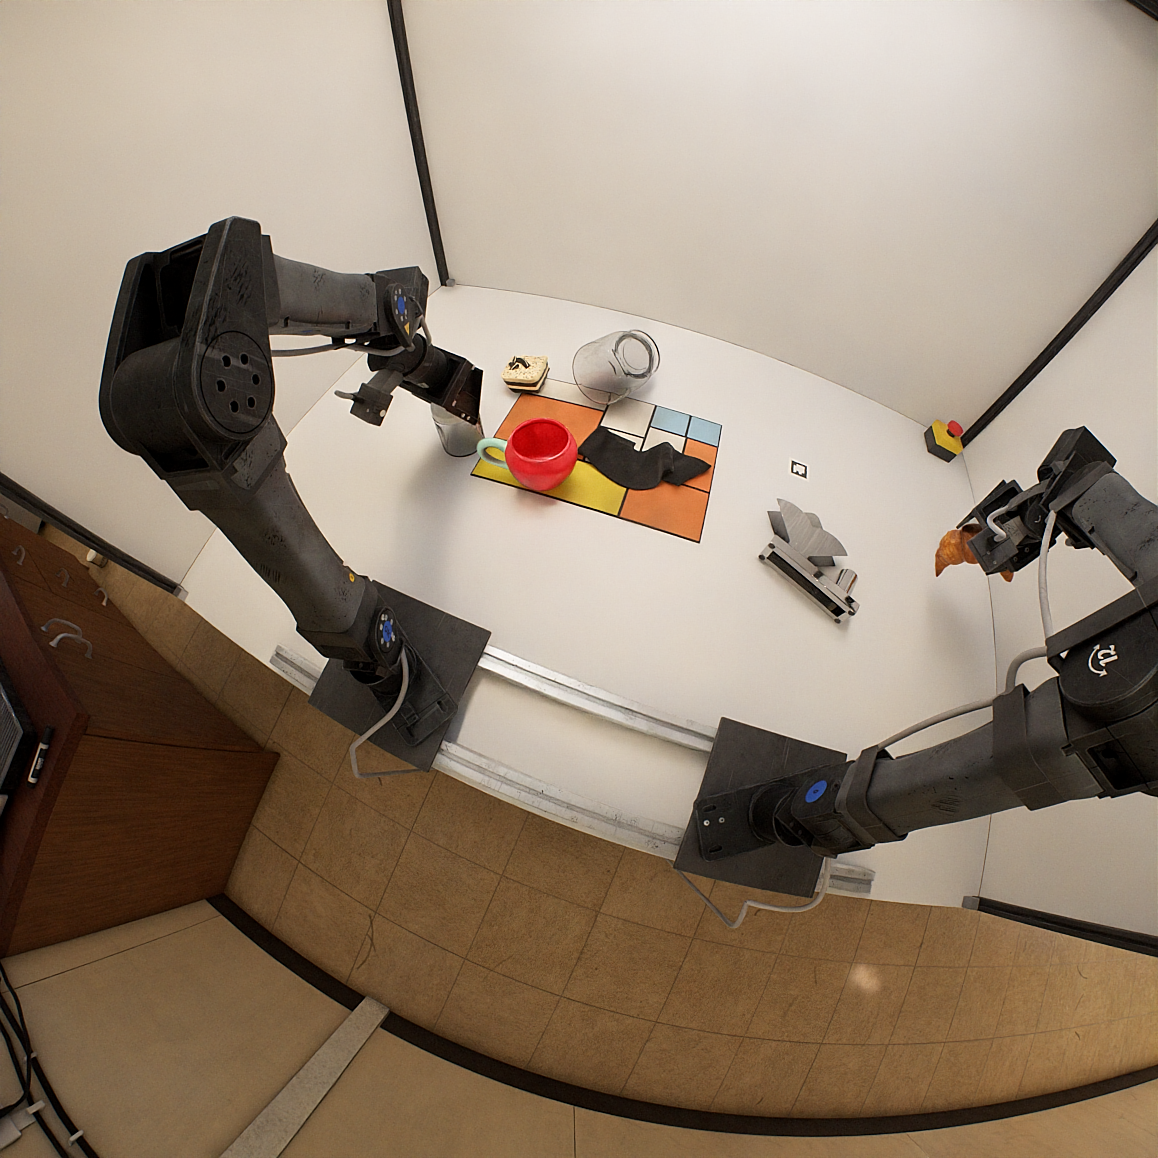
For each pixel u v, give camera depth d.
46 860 0.313
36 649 0.444
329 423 0.684
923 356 0.632
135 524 0.417
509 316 0.843
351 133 0.451
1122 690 0.090
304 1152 0.237
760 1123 0.528
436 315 0.850
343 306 0.259
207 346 0.128
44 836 0.318
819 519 0.616
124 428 0.130
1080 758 0.110
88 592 0.984
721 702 0.487
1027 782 0.136
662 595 0.550
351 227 0.580
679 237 0.658
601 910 0.912
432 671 0.458
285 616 0.513
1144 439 0.272
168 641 1.173
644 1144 0.457
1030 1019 0.543
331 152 0.444
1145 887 0.141
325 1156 0.246
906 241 0.473
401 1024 0.684
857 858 0.388
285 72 0.286
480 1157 0.354
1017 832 0.335
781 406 0.738
